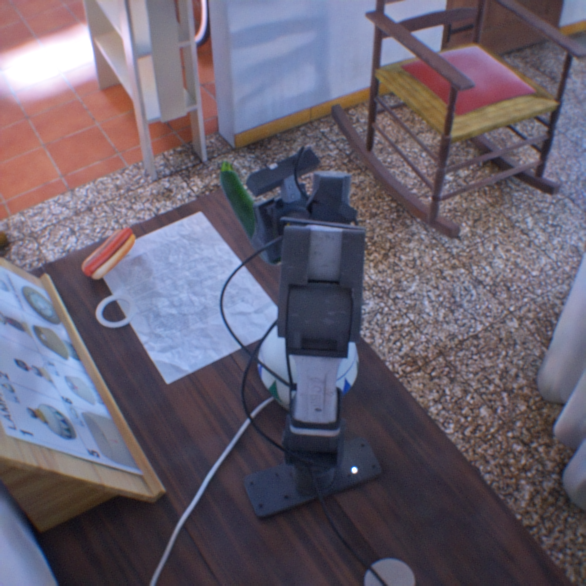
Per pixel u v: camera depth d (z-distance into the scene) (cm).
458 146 295.5
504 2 244.6
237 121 284.6
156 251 140.0
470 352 227.8
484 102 234.6
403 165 287.0
